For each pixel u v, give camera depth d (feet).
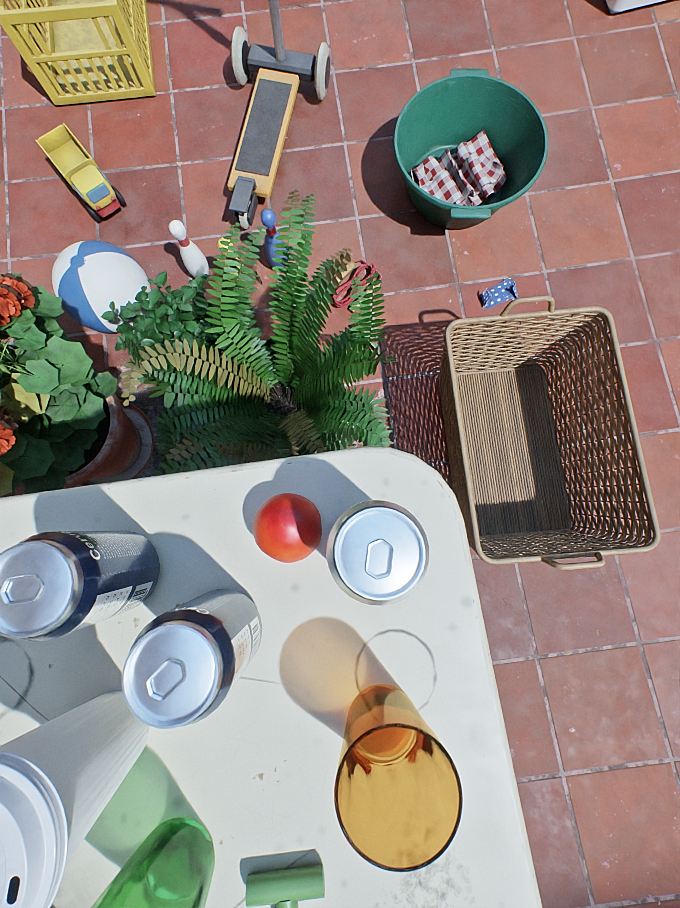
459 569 1.170
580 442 3.266
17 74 4.230
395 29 4.310
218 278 2.392
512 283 3.797
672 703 3.225
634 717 3.209
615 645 3.299
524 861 1.052
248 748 1.096
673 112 4.123
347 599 1.158
